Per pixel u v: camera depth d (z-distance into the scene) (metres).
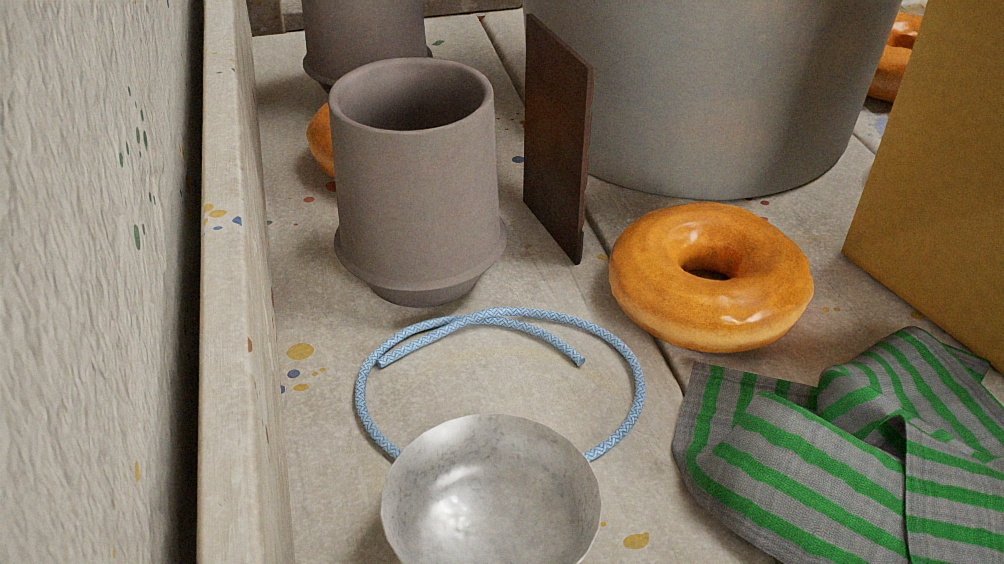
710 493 0.376
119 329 0.274
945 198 0.461
